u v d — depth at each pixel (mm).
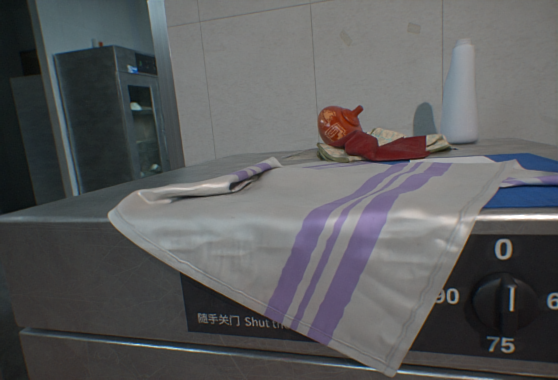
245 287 285
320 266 268
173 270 309
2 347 1496
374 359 271
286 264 274
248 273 283
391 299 259
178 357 327
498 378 259
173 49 1019
